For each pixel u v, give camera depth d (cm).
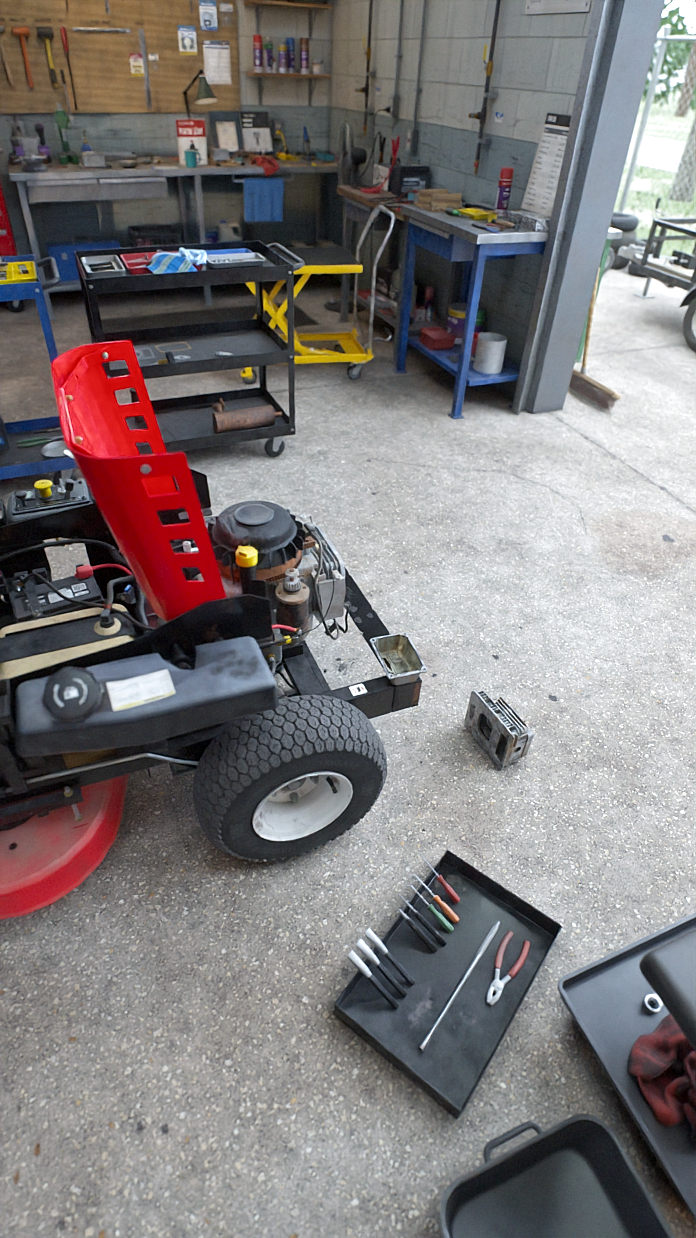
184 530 113.1
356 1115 121.2
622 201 650.6
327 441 331.3
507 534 272.4
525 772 182.0
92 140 464.4
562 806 174.0
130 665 121.2
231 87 473.9
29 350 417.3
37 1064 125.4
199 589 123.2
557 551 264.3
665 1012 127.3
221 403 319.8
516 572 252.5
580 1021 122.8
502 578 249.3
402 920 149.2
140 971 139.3
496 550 263.3
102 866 157.0
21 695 115.0
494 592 242.7
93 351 139.4
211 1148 116.6
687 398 393.1
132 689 116.7
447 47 359.0
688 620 234.3
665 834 168.5
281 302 512.6
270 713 138.0
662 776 182.3
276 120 495.0
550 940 146.8
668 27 560.1
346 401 370.1
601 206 303.3
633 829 169.3
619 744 190.5
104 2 419.0
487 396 382.8
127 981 137.6
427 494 294.8
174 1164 114.6
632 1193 107.3
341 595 159.0
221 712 119.6
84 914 148.0
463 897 153.8
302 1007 135.1
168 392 372.0
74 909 148.8
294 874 157.3
